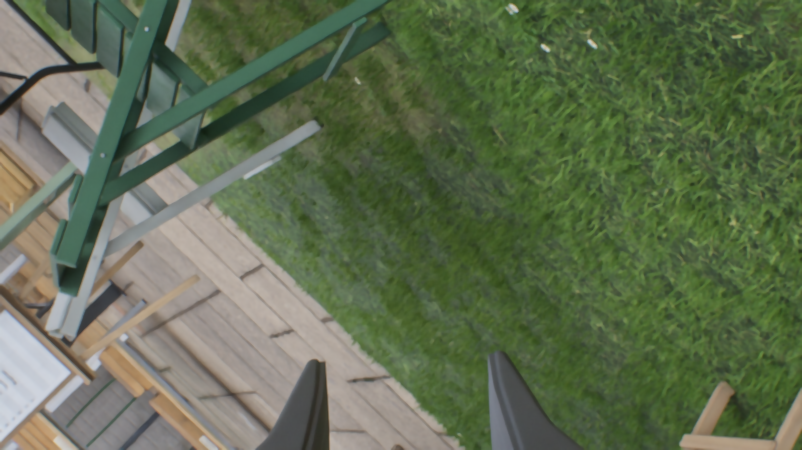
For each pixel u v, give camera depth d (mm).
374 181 4090
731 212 2710
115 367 9505
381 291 4911
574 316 3757
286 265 5692
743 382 3288
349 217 4503
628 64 2542
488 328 4328
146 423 12453
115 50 2905
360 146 3879
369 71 3445
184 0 3942
